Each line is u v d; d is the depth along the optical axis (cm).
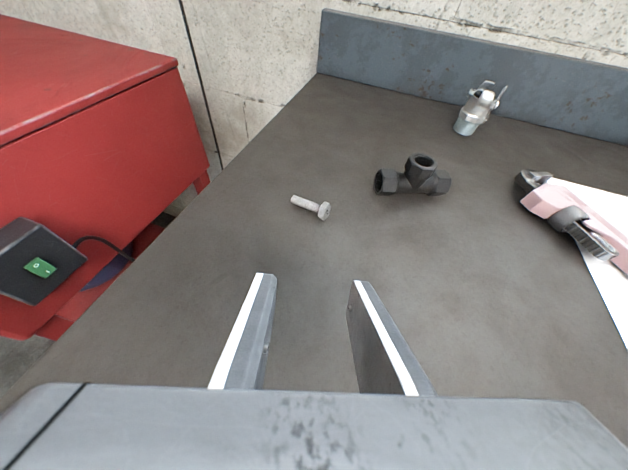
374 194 27.6
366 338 7.9
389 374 5.9
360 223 24.6
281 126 34.9
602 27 35.9
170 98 49.7
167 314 17.3
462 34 41.4
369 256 22.2
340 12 41.4
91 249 43.7
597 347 18.9
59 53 43.9
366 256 22.1
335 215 25.0
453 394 15.9
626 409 16.4
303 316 18.2
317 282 20.0
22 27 50.1
